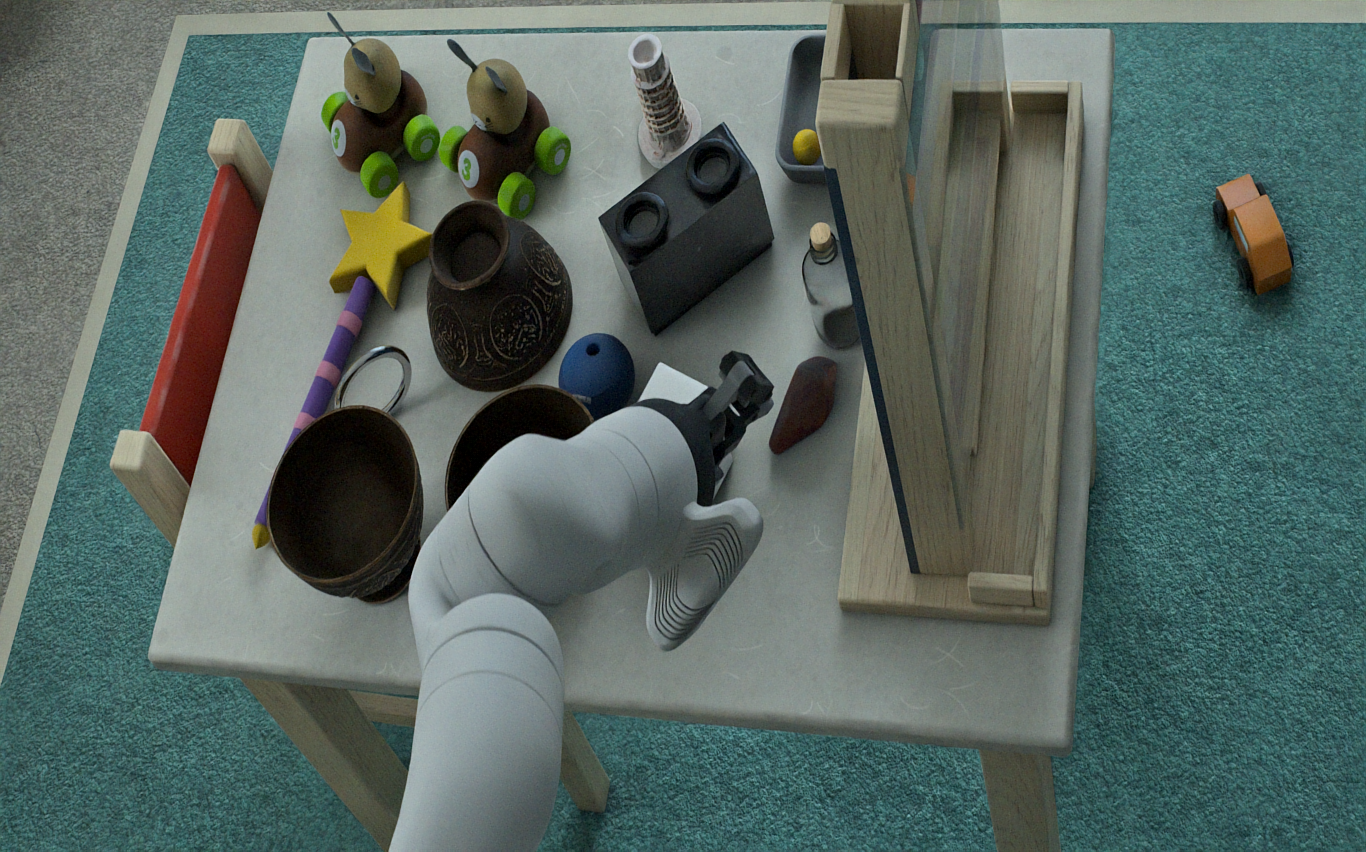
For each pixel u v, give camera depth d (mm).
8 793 2050
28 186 2418
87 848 1999
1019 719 1284
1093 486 1894
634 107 1576
